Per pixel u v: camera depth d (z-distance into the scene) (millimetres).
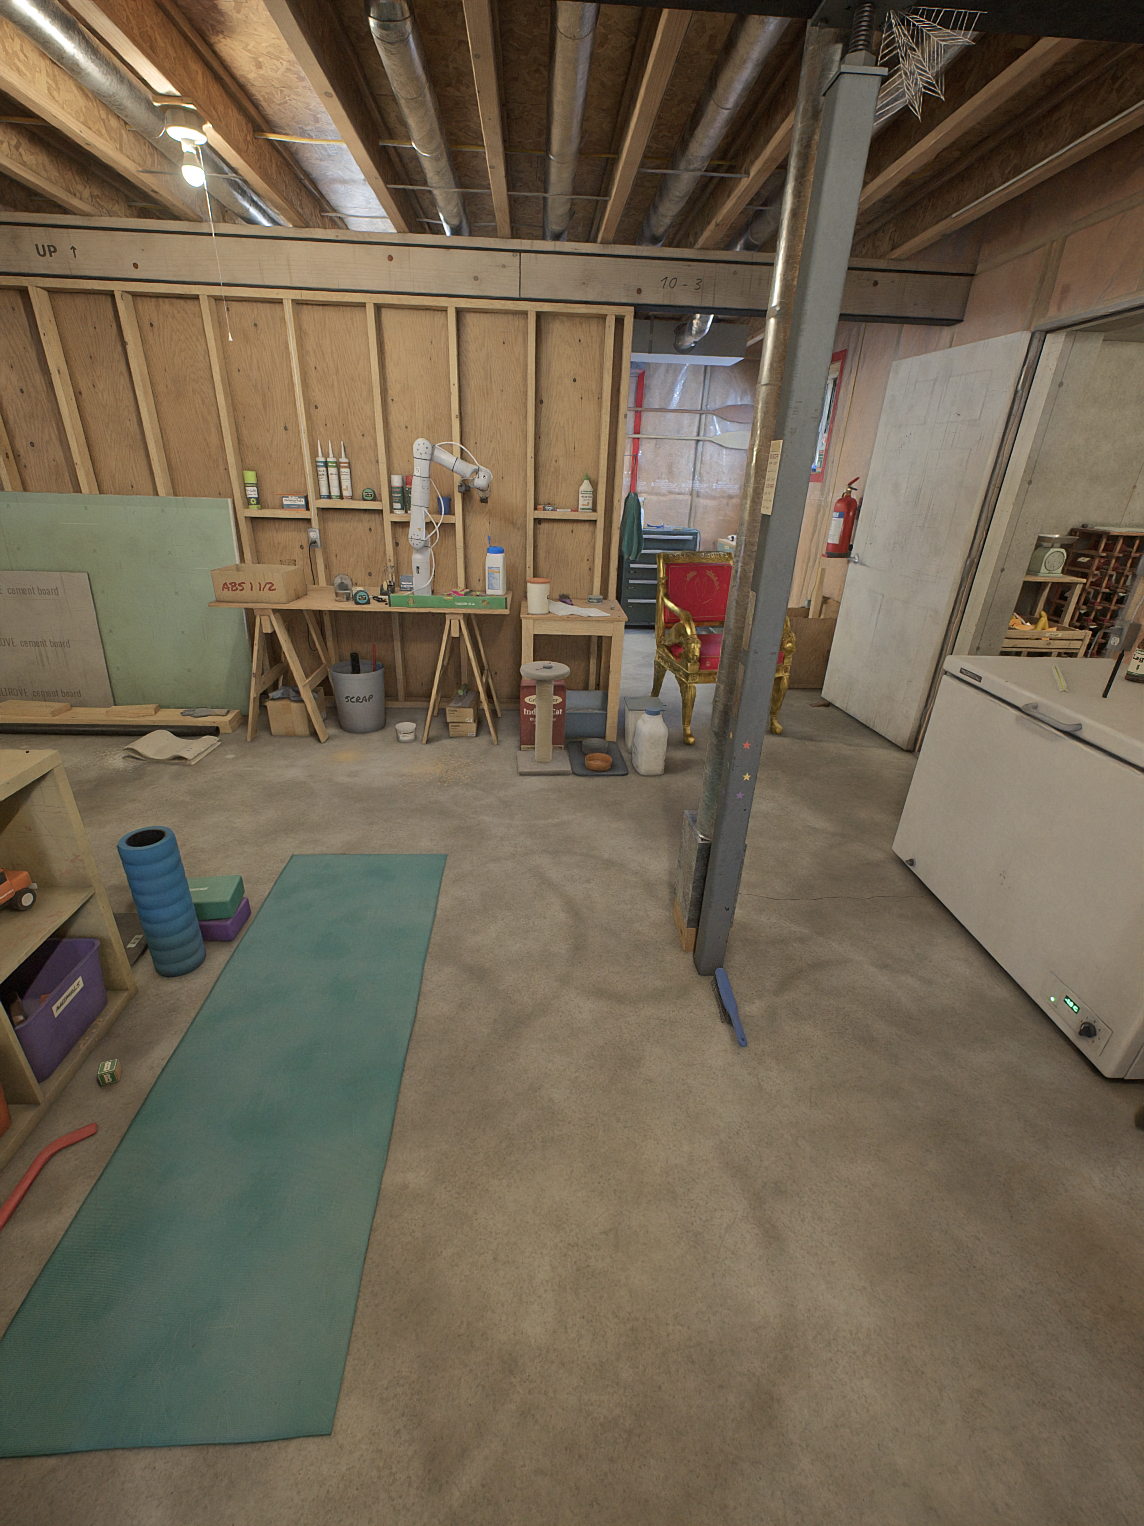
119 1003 1801
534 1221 1347
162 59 1922
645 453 6129
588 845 2697
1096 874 1706
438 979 1969
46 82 2109
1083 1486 1016
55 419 3451
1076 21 1155
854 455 4460
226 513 3550
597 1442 1044
